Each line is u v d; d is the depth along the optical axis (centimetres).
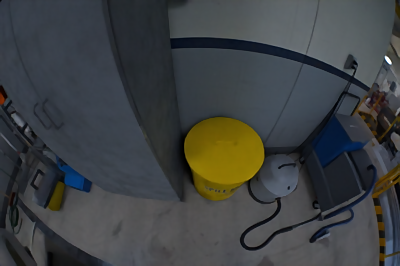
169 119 66.8
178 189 91.2
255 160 71.0
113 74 21.6
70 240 63.2
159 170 53.9
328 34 41.4
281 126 105.0
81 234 72.2
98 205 96.7
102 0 10.3
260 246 77.0
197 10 45.3
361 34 28.3
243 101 87.1
